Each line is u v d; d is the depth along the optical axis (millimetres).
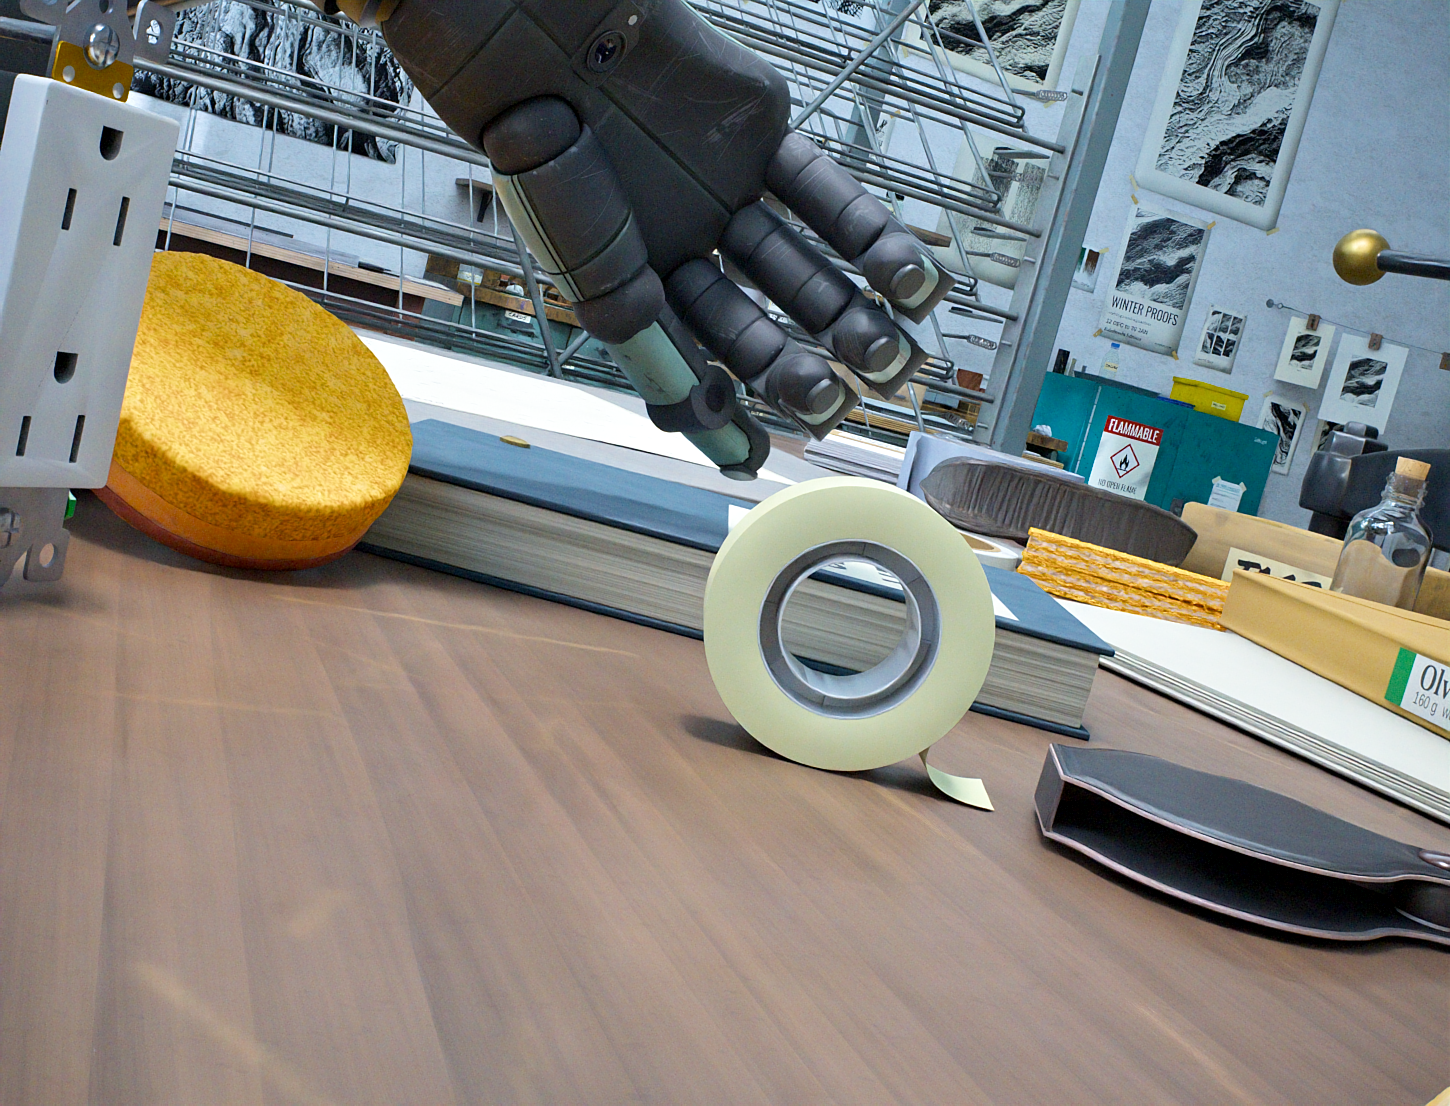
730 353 429
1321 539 1003
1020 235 6833
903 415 3690
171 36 294
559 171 392
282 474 358
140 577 330
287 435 368
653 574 419
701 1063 180
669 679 366
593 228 398
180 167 1459
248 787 228
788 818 283
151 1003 160
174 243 3077
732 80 411
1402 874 299
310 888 199
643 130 410
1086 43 6769
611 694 338
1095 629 596
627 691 345
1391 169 7409
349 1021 168
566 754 286
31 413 276
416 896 205
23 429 277
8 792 203
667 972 203
